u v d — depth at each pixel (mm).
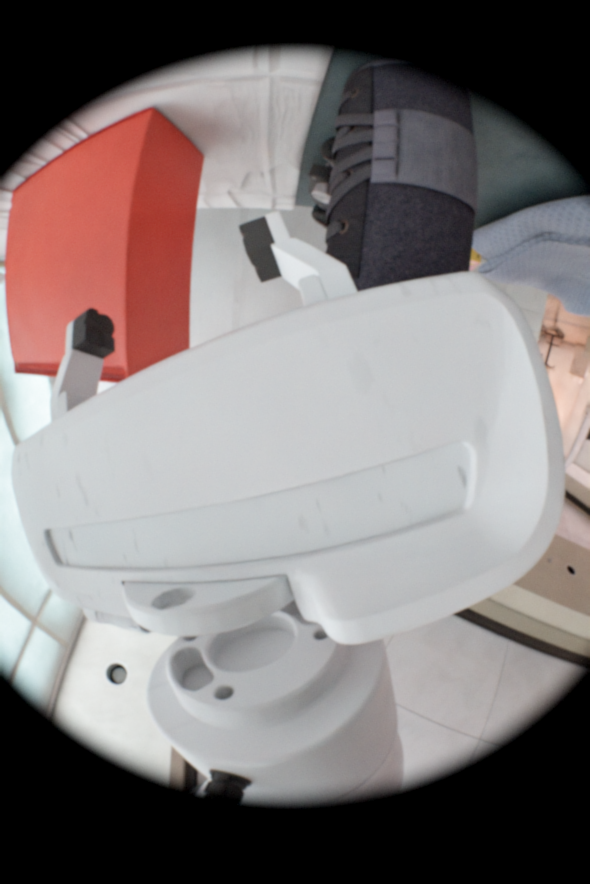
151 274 179
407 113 63
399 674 1457
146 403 58
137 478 58
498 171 121
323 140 155
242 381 54
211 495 54
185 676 58
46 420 1106
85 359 84
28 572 809
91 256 146
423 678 1384
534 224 149
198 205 323
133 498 58
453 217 90
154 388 58
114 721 615
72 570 62
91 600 60
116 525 61
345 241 118
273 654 67
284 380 52
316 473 51
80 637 1032
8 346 747
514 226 174
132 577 57
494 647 1491
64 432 64
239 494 53
